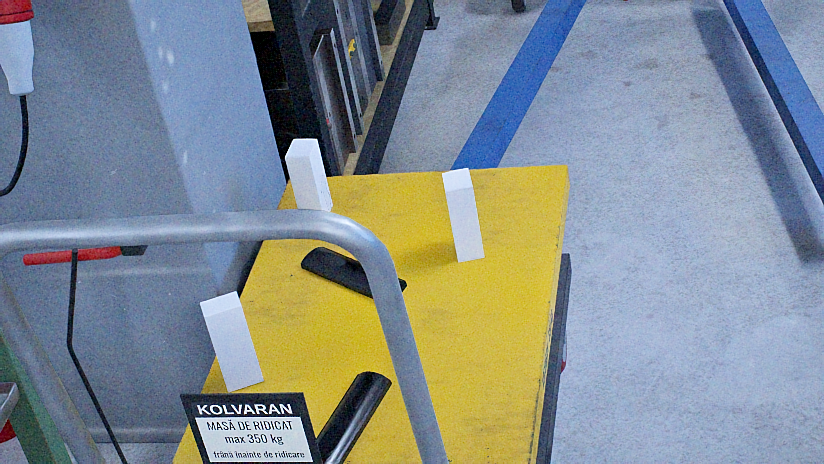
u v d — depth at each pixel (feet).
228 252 7.671
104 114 6.928
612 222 9.393
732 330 8.288
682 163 9.838
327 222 4.063
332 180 8.043
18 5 6.353
